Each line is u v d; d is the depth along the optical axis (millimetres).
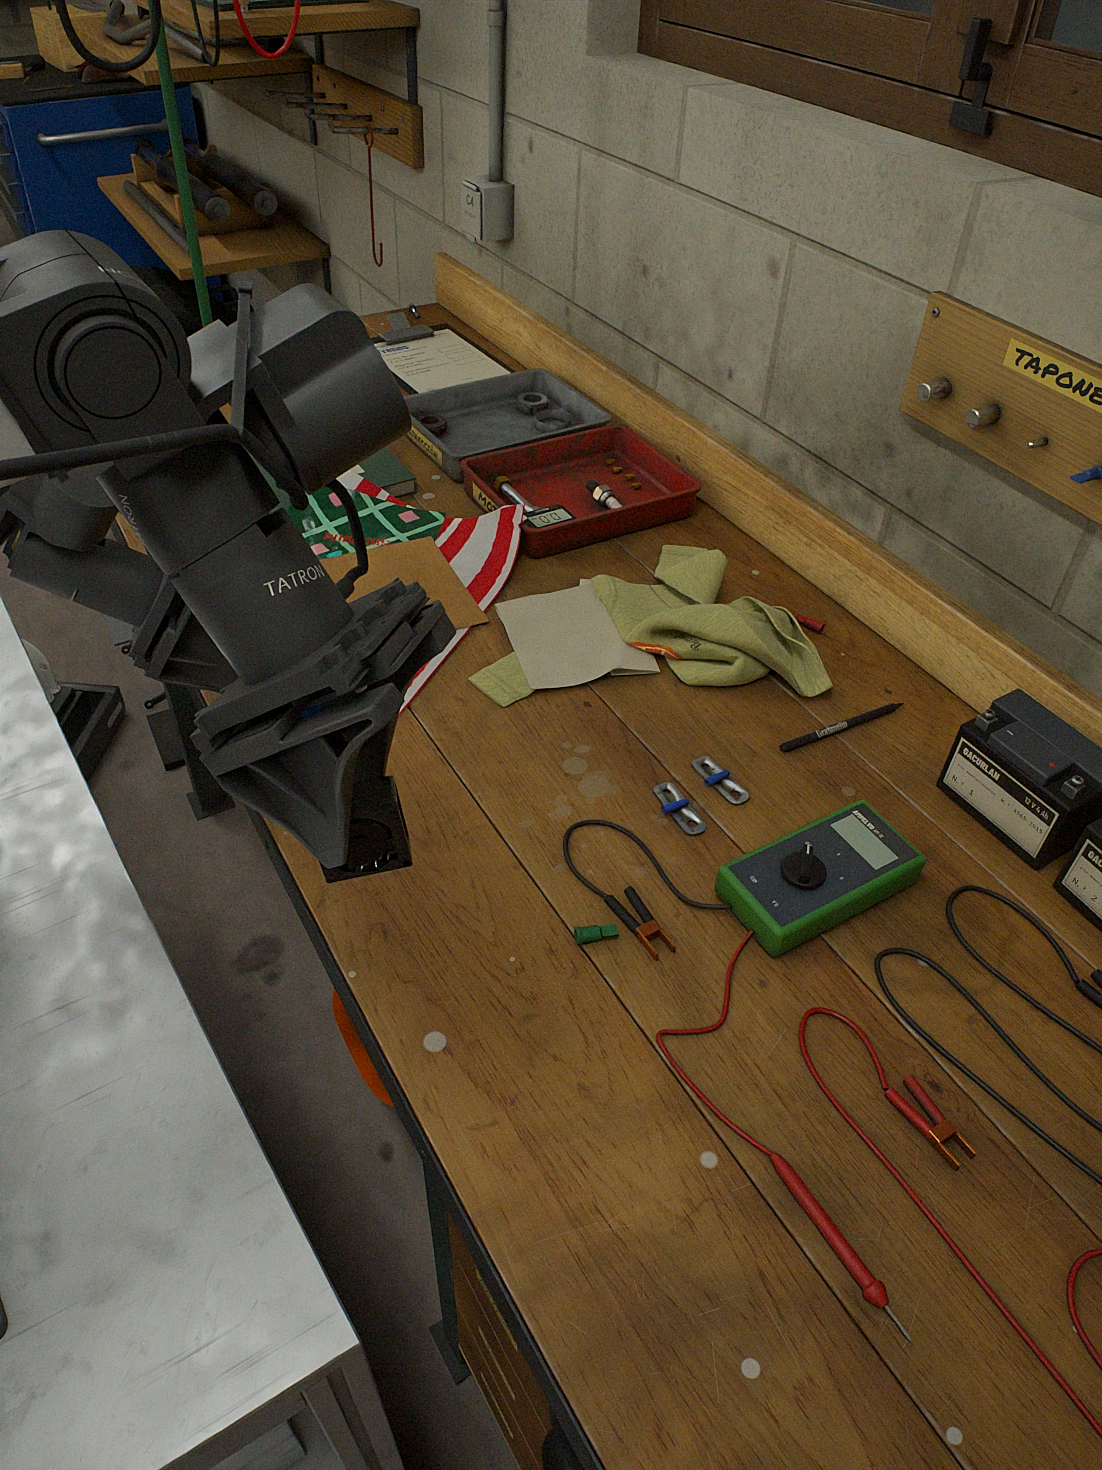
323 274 2147
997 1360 542
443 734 904
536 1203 603
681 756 893
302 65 1837
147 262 2705
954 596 950
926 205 835
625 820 835
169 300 2298
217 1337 548
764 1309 561
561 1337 548
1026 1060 678
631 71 1098
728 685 956
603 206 1228
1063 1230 596
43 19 2590
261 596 407
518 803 845
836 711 945
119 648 2372
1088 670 849
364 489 1172
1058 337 773
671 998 712
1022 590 883
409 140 1569
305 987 1716
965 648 937
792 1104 655
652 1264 578
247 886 1870
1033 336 782
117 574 777
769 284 1029
